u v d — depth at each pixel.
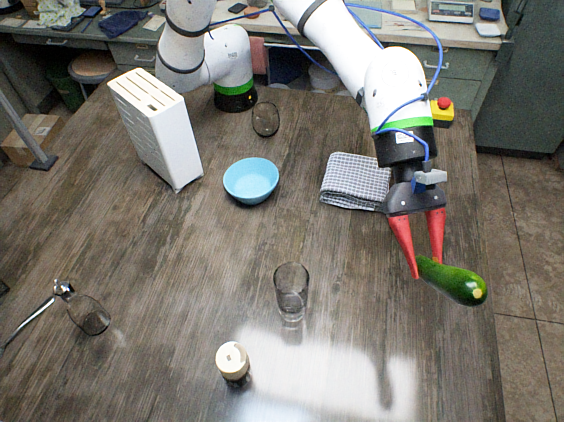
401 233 0.666
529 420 1.559
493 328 0.864
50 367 0.827
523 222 2.157
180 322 0.884
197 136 1.270
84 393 0.794
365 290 0.926
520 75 2.006
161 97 0.951
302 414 0.765
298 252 0.993
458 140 1.240
